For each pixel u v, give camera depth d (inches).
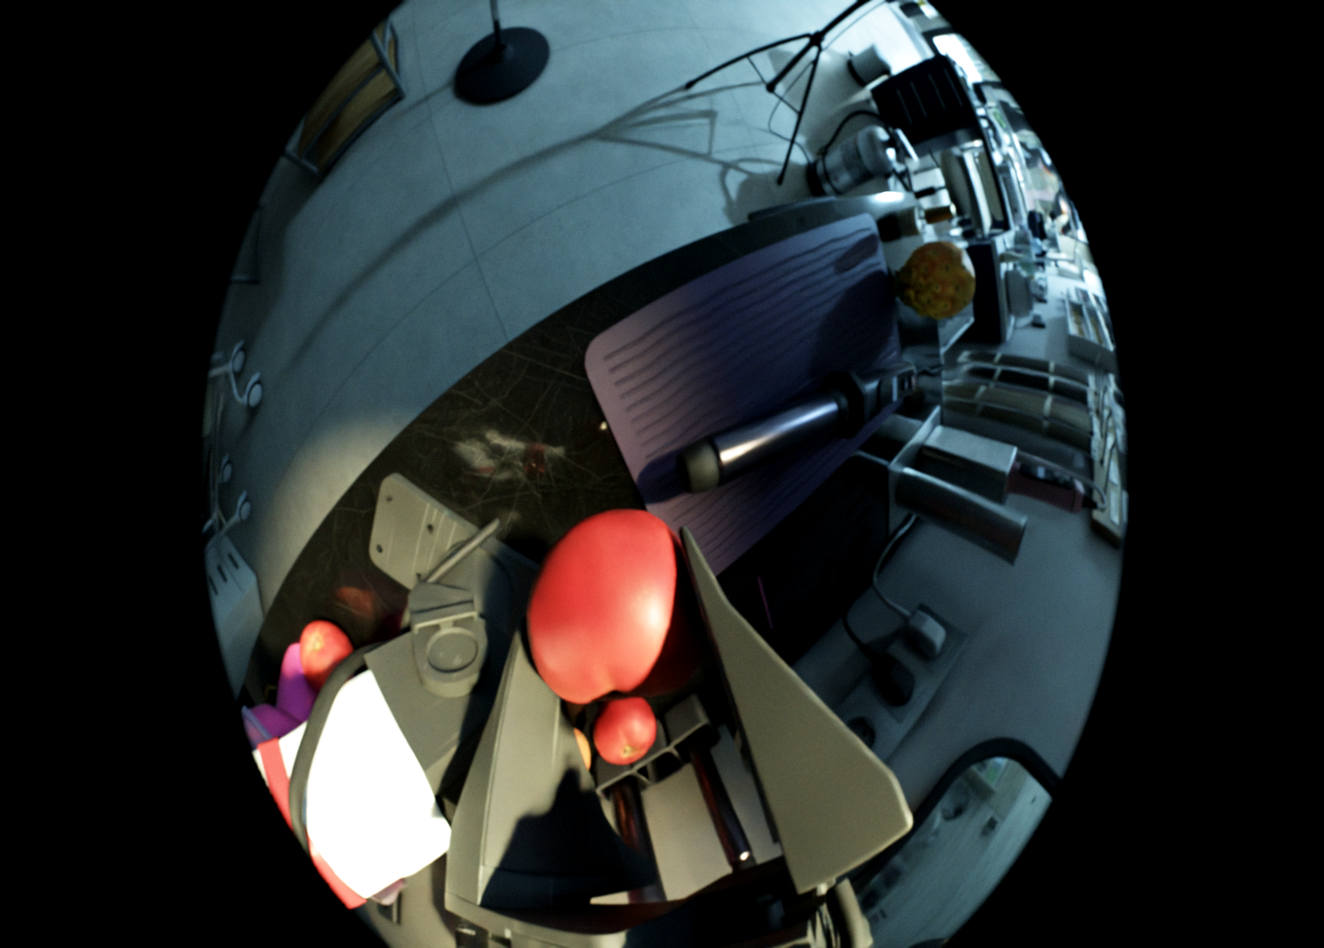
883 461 12.90
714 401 9.13
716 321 8.54
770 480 10.52
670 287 7.99
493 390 7.16
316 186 13.86
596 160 30.02
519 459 7.80
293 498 24.00
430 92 18.43
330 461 26.43
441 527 7.07
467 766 3.08
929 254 8.13
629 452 8.66
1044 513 9.23
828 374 9.52
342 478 27.71
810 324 9.60
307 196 13.33
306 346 21.14
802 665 14.45
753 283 8.60
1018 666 6.42
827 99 35.33
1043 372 12.37
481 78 20.17
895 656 11.07
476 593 6.04
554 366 7.55
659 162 32.35
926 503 11.79
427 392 30.48
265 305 14.08
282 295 16.20
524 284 31.61
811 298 9.37
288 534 24.12
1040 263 29.96
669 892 8.17
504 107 23.82
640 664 2.69
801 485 11.08
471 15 14.44
